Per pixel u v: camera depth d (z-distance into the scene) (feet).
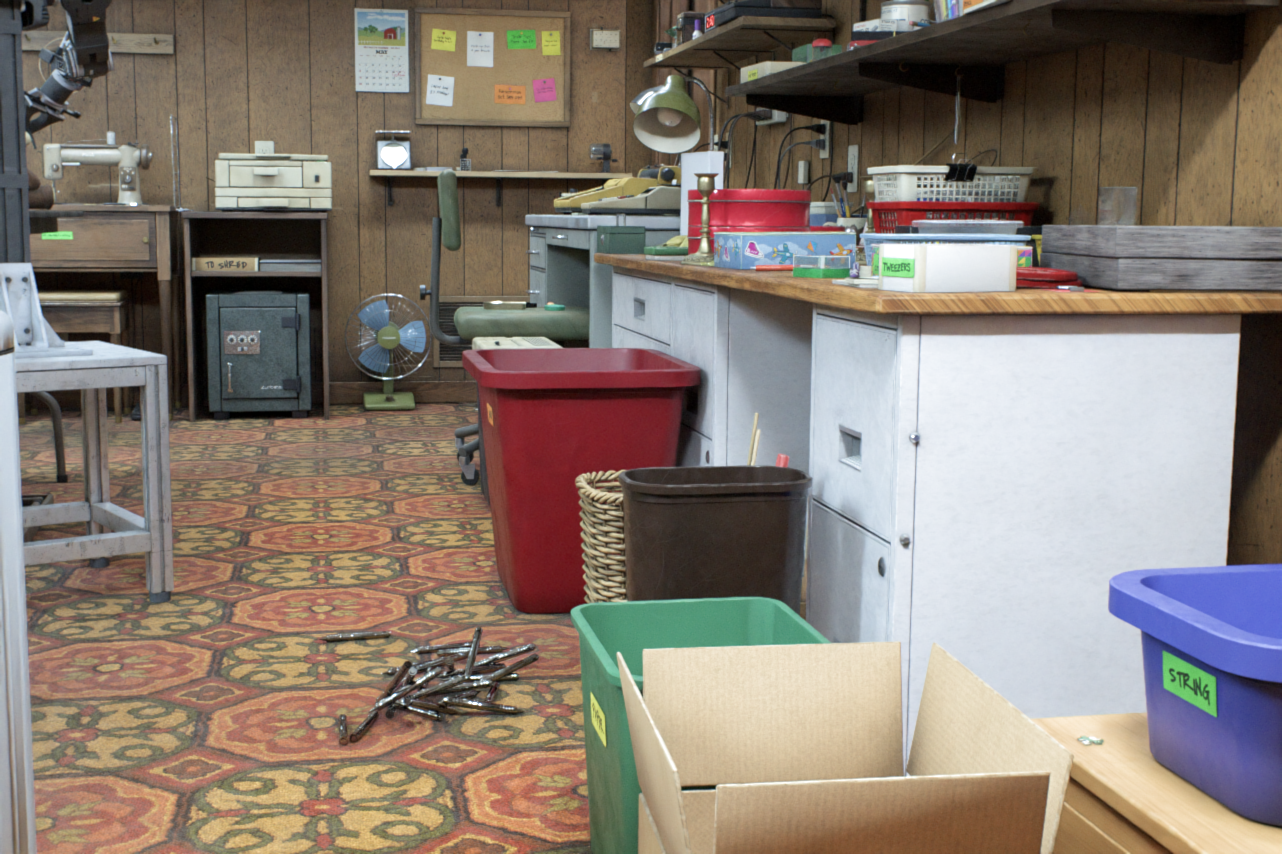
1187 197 7.926
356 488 14.134
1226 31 7.419
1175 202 8.049
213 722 7.630
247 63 19.607
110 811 6.489
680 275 9.684
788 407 9.537
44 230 13.810
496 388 9.476
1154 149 8.231
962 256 6.461
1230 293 6.585
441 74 20.021
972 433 6.499
